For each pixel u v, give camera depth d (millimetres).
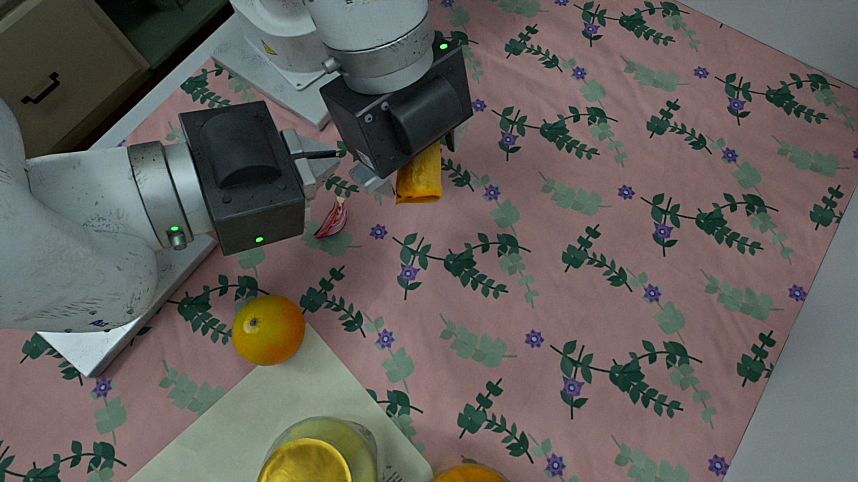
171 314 534
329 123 617
